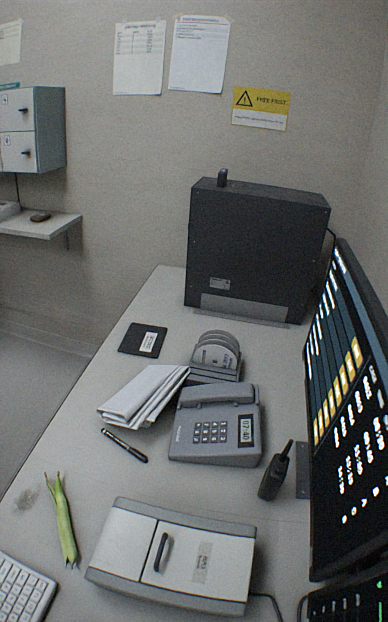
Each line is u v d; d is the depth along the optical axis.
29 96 0.969
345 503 0.316
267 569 0.414
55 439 0.620
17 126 1.032
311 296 1.283
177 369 0.786
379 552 0.219
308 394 0.634
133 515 0.416
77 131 1.217
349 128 1.027
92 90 1.124
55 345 1.873
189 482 0.574
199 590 0.315
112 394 0.764
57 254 1.537
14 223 1.249
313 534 0.373
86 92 1.131
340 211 1.180
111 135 1.203
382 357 0.337
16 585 0.307
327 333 0.591
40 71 1.108
